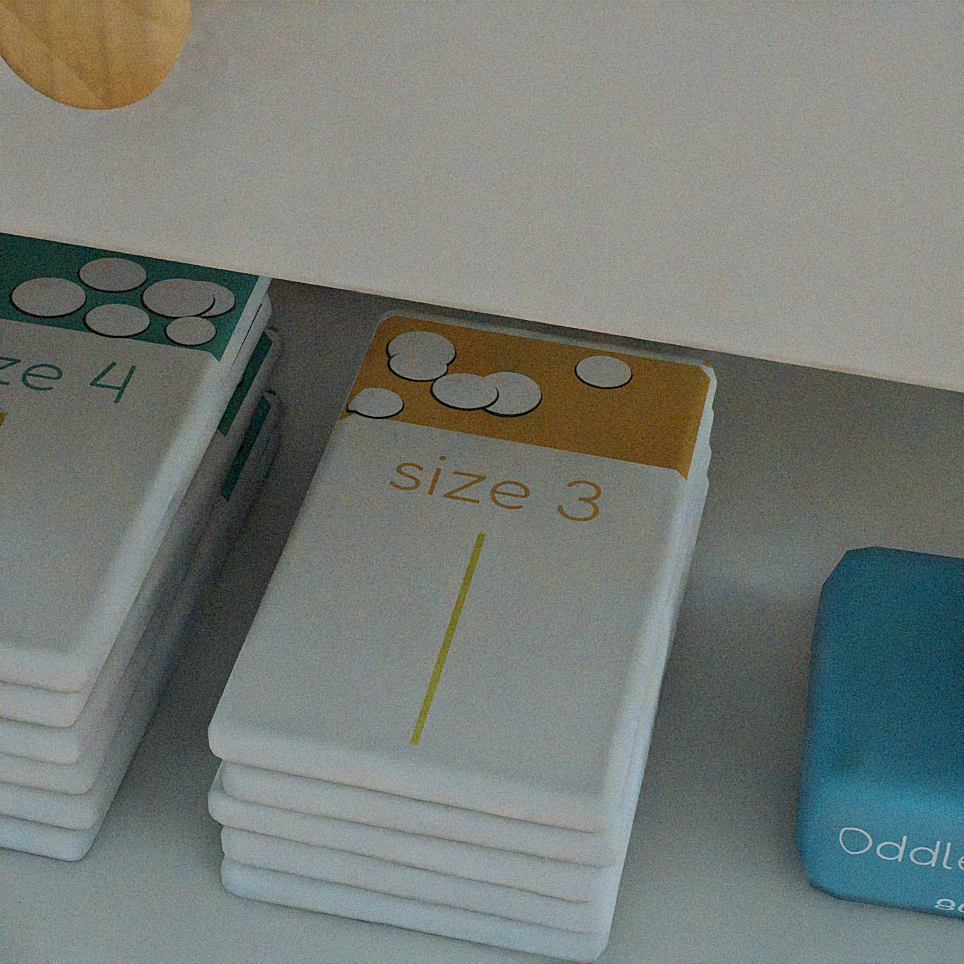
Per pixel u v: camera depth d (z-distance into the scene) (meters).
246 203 0.405
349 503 0.658
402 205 0.397
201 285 0.710
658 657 0.639
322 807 0.601
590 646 0.619
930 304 0.386
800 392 0.812
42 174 0.411
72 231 0.418
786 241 0.384
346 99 0.385
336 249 0.407
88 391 0.670
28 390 0.670
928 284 0.383
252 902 0.639
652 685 0.631
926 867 0.619
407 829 0.601
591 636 0.622
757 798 0.673
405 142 0.388
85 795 0.631
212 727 0.597
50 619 0.601
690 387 0.702
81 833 0.640
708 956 0.630
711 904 0.643
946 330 0.388
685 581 0.707
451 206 0.395
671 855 0.656
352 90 0.384
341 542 0.646
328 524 0.652
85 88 0.359
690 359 0.714
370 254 0.406
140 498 0.637
